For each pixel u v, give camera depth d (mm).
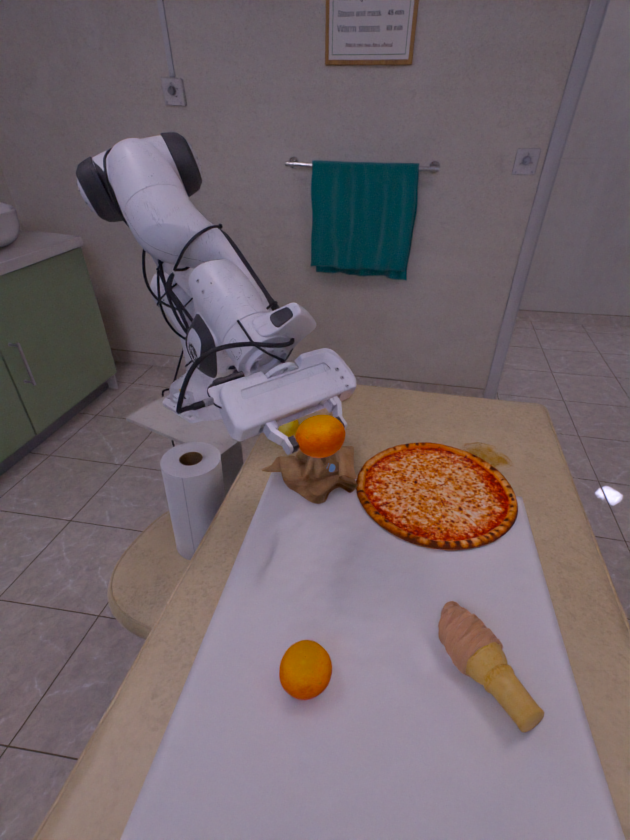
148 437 2226
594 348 3100
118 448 2153
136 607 918
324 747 558
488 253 2134
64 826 509
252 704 594
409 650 653
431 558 782
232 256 803
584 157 2921
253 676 621
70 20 1996
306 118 1994
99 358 2384
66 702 1267
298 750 555
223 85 1994
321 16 1820
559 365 2898
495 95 1841
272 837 497
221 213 2269
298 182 2128
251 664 634
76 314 2194
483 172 1974
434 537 811
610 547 1719
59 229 2484
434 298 2287
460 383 2506
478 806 520
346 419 1127
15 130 2267
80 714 1243
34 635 1416
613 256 3171
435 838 499
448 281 2232
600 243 3144
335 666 633
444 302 2289
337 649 652
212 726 575
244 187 2185
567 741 572
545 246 3208
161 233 756
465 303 2272
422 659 643
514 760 554
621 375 2796
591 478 2029
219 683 614
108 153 793
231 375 637
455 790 530
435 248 2164
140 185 750
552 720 589
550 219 3120
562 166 2961
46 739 1201
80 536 1722
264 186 2165
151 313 2645
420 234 2144
